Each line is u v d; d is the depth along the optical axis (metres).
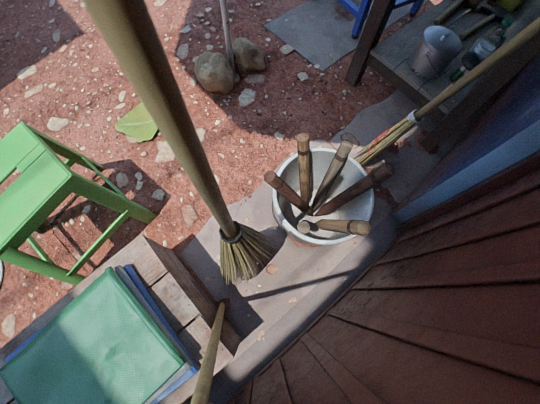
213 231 1.003
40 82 1.254
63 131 1.155
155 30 0.116
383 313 0.503
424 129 1.148
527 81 0.847
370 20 0.919
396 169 1.084
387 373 0.328
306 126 1.150
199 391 0.299
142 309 0.598
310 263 0.965
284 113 1.168
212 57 1.099
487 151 0.549
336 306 0.823
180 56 1.282
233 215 1.023
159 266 0.702
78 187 0.665
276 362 0.751
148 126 1.150
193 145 0.198
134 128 1.144
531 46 0.593
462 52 1.022
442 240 0.572
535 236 0.306
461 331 0.283
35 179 0.622
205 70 1.117
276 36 1.329
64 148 0.832
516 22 1.101
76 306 0.593
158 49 0.120
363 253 0.973
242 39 1.137
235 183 1.067
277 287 0.938
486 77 0.734
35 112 1.193
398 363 0.328
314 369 0.525
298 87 1.220
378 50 1.015
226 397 0.823
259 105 1.185
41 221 0.630
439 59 0.873
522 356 0.186
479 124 1.011
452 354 0.255
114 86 1.238
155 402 0.574
